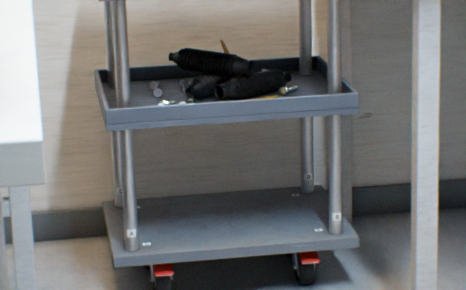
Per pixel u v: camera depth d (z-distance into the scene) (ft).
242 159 10.392
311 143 9.845
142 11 9.956
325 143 10.460
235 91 8.941
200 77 9.069
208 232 9.184
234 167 10.400
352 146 10.500
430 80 7.834
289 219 9.390
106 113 8.506
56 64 9.967
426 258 8.145
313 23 10.180
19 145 2.687
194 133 10.276
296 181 10.510
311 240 8.972
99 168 10.238
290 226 9.250
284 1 10.098
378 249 9.901
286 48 10.201
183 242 9.010
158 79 9.688
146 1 9.940
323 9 10.161
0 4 4.196
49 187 10.219
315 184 10.541
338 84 8.781
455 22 10.349
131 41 10.005
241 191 10.025
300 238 9.016
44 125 10.080
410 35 10.323
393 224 10.413
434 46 7.781
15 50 3.520
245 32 10.119
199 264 9.719
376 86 10.394
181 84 9.433
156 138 10.241
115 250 8.903
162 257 8.831
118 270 9.654
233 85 8.941
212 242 8.993
